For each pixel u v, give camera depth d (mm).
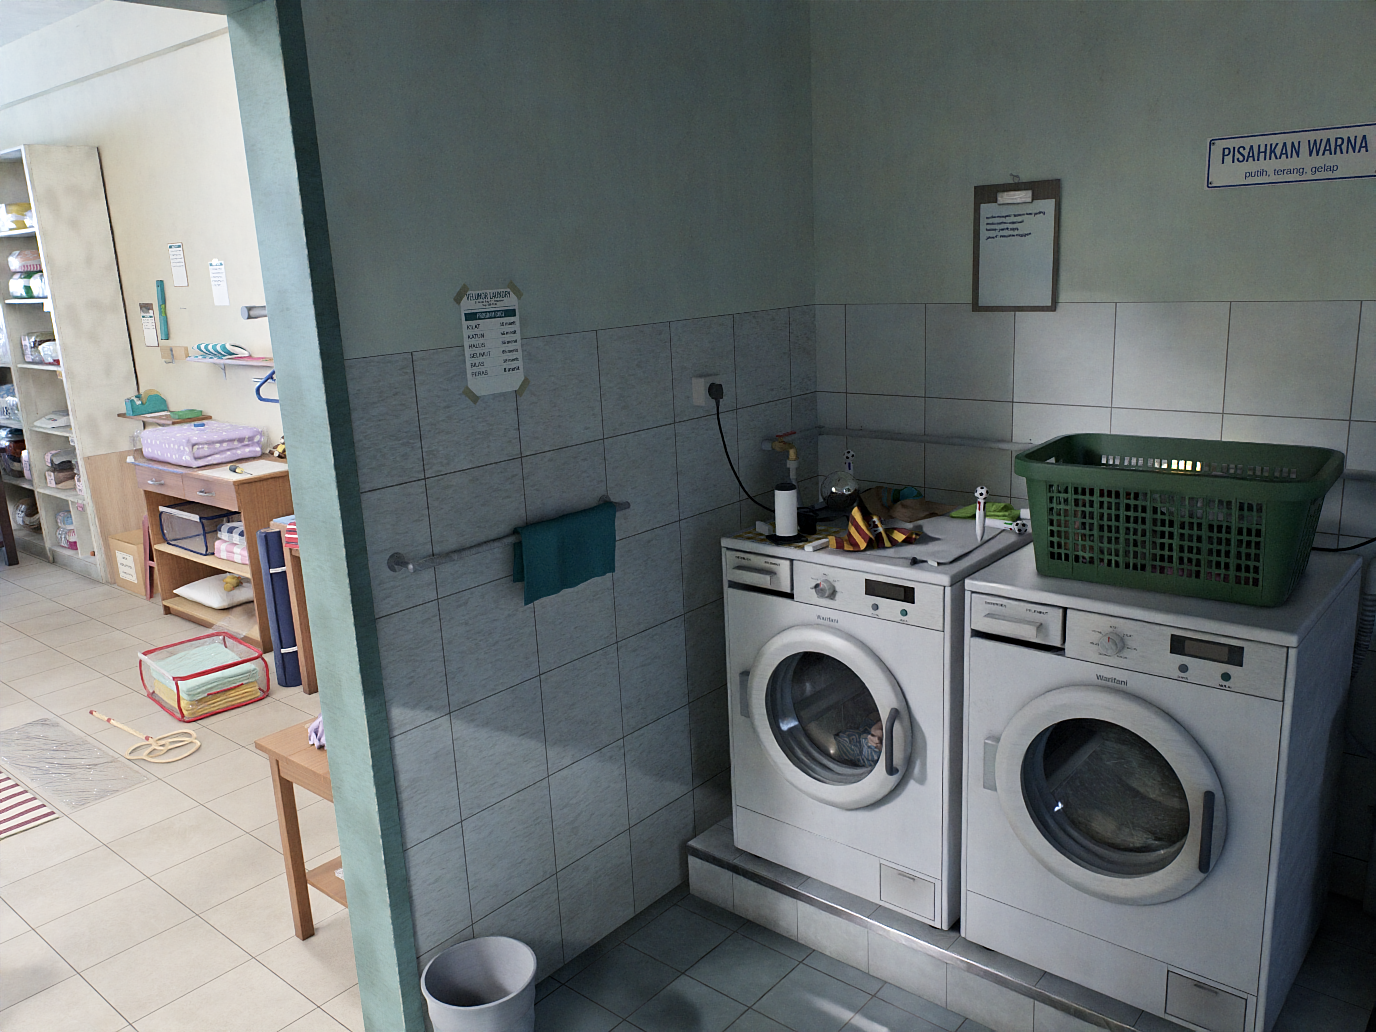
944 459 2928
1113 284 2544
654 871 2839
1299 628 1815
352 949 2715
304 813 3407
